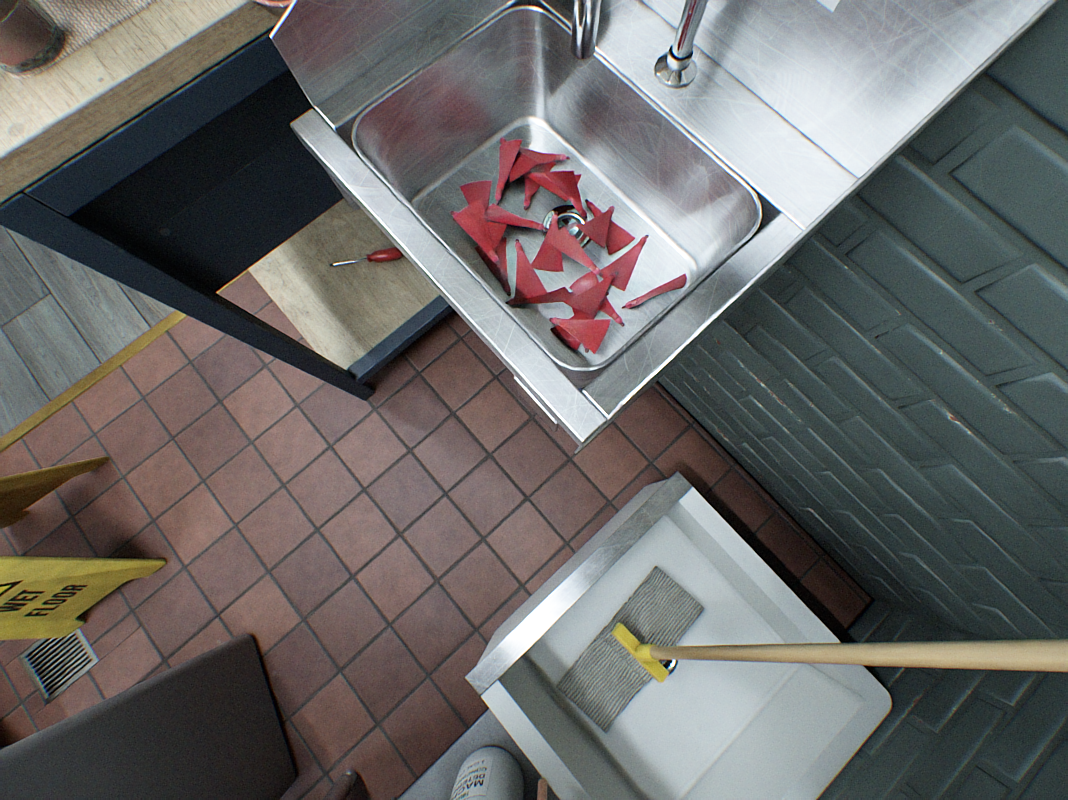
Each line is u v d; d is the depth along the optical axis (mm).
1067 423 446
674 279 500
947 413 557
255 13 429
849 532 984
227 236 631
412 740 1071
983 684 786
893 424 642
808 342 664
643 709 1039
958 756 723
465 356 1279
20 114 389
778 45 391
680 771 1012
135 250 535
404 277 1181
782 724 959
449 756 966
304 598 1141
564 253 536
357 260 1179
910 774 758
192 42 413
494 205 557
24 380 1269
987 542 661
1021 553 620
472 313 390
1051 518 544
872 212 459
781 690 1035
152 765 768
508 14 466
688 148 439
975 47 297
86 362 1280
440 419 1240
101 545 1171
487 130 564
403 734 1074
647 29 456
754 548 1163
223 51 434
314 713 1084
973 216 390
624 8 462
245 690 1017
